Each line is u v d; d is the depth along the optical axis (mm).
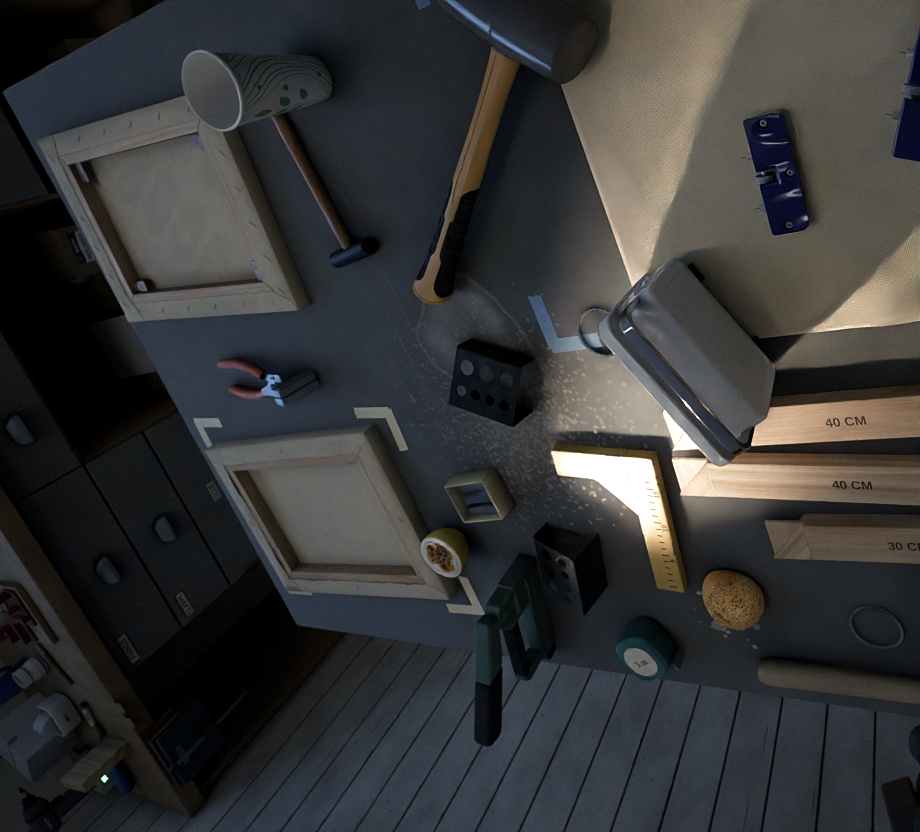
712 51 499
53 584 1480
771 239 535
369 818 1505
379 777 1597
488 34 490
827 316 541
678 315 488
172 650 2113
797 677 663
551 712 1634
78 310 1950
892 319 518
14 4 1731
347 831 1490
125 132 762
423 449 796
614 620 777
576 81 550
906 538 568
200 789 1683
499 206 626
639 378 471
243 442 922
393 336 745
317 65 634
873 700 671
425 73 604
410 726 1713
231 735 1820
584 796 1413
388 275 714
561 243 615
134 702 1573
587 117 558
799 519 624
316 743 1747
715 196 540
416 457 806
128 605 1623
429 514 837
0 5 1711
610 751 1493
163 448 1755
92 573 1571
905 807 359
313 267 754
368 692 1864
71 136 803
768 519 639
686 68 511
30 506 1493
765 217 530
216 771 1723
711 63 502
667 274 522
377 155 660
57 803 1614
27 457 1504
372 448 803
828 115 484
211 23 679
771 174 505
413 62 605
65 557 1531
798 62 478
